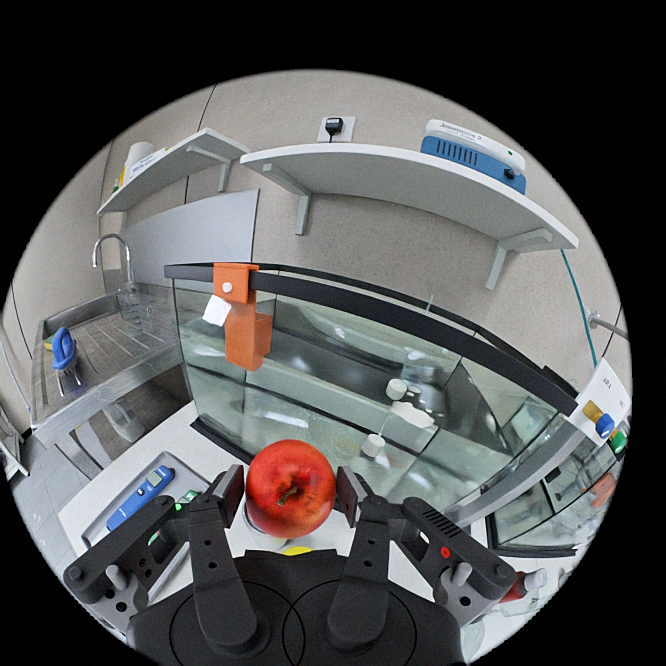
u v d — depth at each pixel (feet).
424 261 1.064
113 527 0.502
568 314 0.652
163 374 3.622
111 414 2.193
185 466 0.981
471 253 0.886
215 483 0.296
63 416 0.540
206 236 1.548
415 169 0.469
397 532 0.224
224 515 0.248
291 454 0.362
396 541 0.232
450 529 0.169
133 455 0.912
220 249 1.581
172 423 1.201
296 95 0.474
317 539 0.817
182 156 0.769
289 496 0.333
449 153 0.350
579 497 0.311
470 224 0.752
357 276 1.315
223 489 0.263
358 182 0.764
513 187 0.298
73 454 0.627
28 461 1.345
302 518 0.305
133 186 1.008
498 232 0.641
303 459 0.361
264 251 1.471
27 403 1.546
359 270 1.285
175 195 1.371
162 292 2.218
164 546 0.171
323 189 0.967
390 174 0.583
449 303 1.132
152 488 0.747
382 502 0.246
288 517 0.301
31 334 1.558
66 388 0.653
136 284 2.275
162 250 1.859
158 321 1.613
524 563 0.553
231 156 0.948
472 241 0.840
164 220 1.590
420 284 1.159
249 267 0.485
